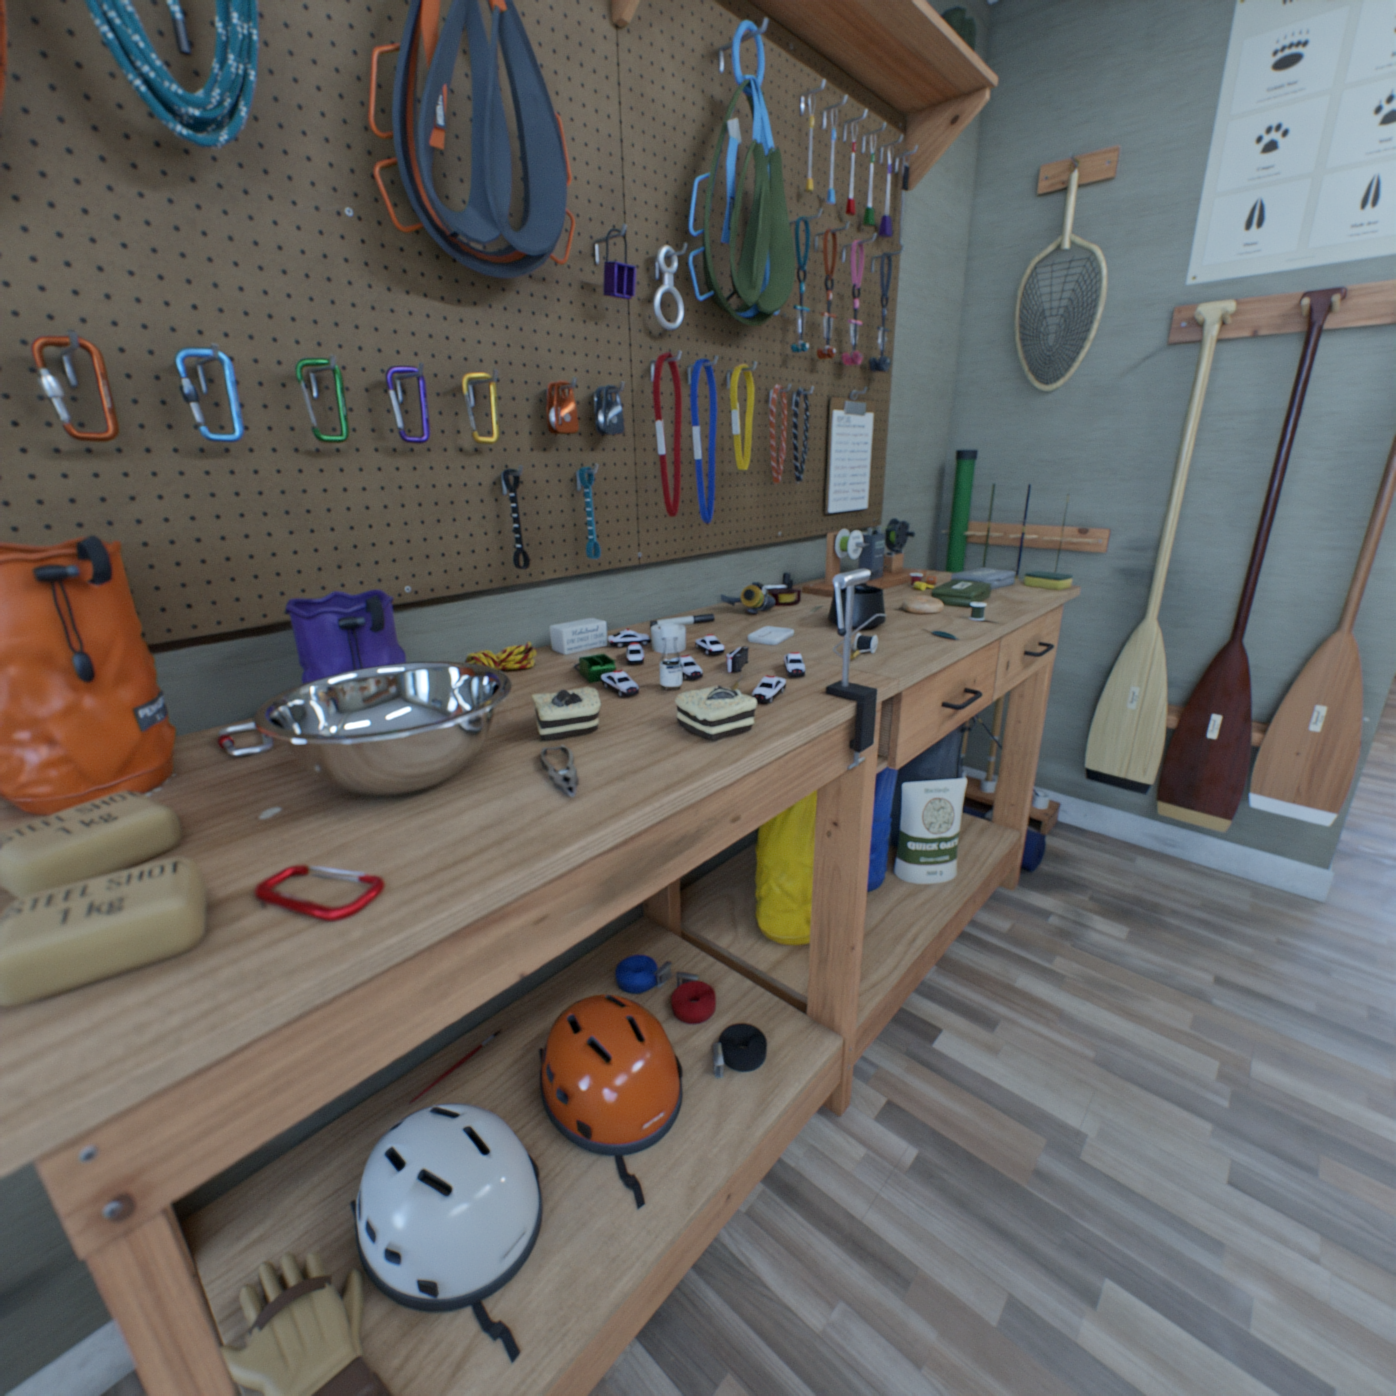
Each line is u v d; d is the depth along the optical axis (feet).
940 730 4.056
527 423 3.628
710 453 4.524
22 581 1.932
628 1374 3.146
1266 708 6.326
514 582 3.772
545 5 3.240
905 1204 3.846
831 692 3.164
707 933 5.053
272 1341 2.620
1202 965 5.607
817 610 4.896
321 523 2.987
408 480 3.227
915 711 3.715
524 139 3.162
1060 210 6.420
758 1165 3.618
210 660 2.853
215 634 2.847
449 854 1.933
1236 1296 3.413
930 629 4.340
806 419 5.310
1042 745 7.784
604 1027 3.667
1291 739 6.038
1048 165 6.344
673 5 3.757
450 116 3.031
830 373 5.566
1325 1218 3.755
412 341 3.110
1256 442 5.907
